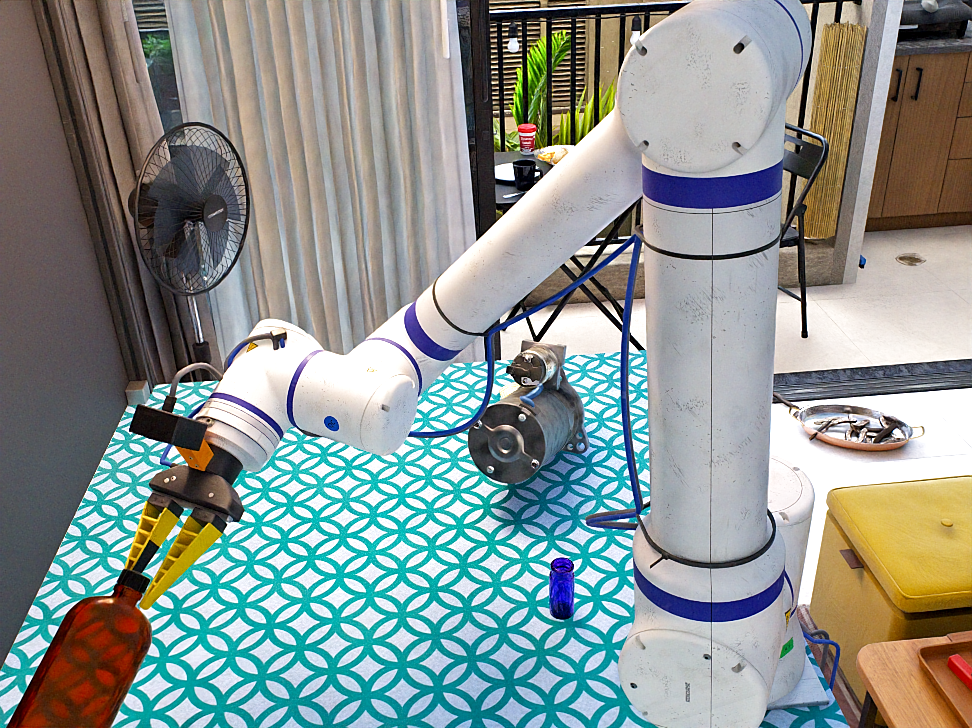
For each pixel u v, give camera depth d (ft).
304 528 5.167
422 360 3.841
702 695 3.214
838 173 12.663
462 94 8.548
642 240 2.737
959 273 13.848
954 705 5.332
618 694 4.096
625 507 5.225
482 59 8.613
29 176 5.053
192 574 4.873
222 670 4.297
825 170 12.678
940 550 6.574
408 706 4.080
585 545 4.959
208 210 7.332
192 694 4.182
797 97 14.280
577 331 12.683
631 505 5.239
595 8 11.837
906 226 15.386
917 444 10.106
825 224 12.997
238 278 9.341
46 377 5.088
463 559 4.898
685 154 2.405
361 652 4.362
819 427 10.450
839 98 12.147
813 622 7.878
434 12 8.074
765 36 2.319
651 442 3.026
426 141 8.624
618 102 2.425
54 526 5.054
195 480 3.549
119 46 7.660
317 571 4.858
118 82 7.869
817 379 11.336
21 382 4.778
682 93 2.337
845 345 12.072
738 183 2.467
